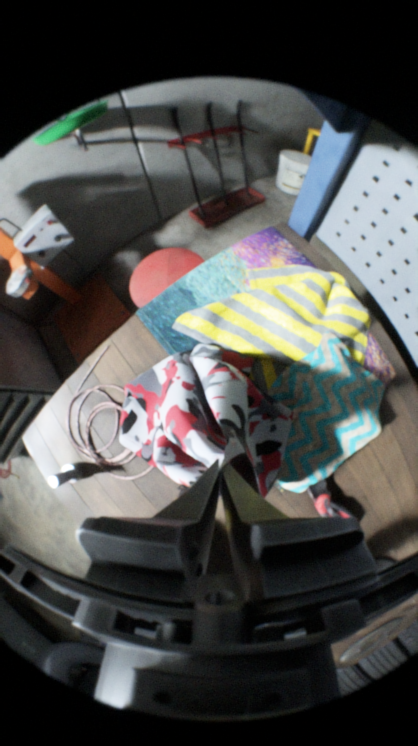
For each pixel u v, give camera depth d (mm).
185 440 163
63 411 319
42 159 252
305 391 280
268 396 289
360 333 303
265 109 408
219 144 710
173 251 756
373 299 1175
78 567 1162
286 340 295
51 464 317
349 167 138
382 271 256
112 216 909
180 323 308
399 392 311
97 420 318
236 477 97
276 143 796
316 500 295
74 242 887
